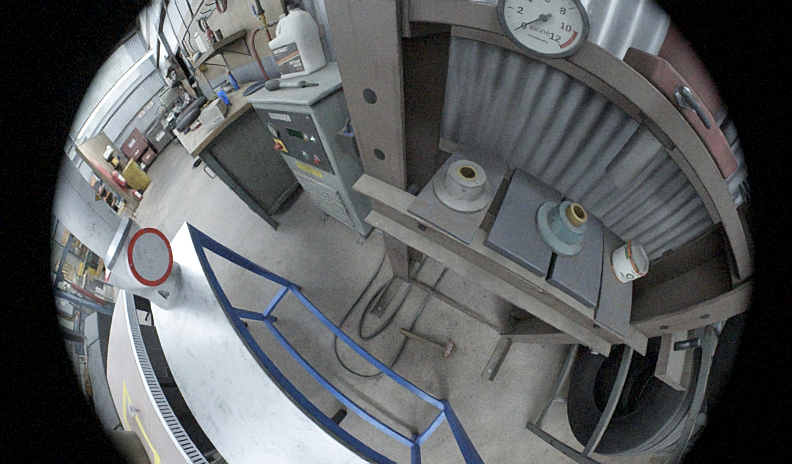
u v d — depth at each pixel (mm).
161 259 206
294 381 925
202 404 200
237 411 210
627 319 229
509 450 690
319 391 908
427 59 239
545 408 724
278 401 230
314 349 1013
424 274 1184
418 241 471
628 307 238
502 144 720
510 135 656
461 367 955
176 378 212
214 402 209
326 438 208
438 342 1020
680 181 217
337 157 646
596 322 248
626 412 406
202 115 510
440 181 351
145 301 357
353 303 1107
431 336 1036
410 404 880
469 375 932
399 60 156
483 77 515
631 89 56
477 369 943
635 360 569
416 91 308
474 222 327
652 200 373
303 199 1458
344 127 586
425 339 1007
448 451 736
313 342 1030
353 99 235
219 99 564
